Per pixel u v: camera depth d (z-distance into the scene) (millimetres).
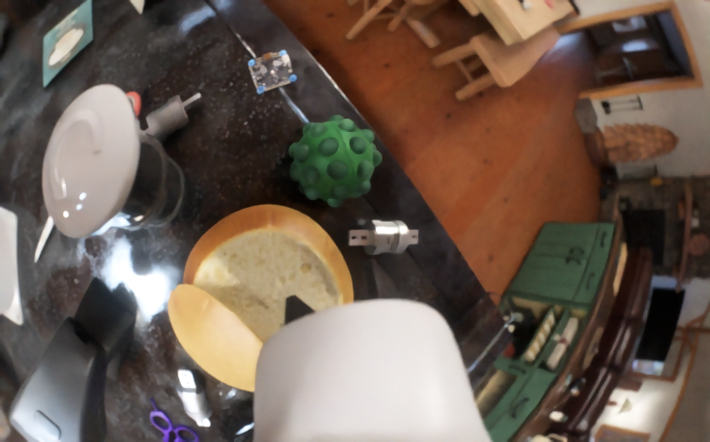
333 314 81
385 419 52
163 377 168
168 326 179
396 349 69
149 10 136
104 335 112
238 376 156
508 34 775
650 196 2237
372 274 104
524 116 1920
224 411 195
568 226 1684
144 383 154
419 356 68
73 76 96
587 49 3554
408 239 255
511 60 1163
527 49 1270
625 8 1132
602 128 2673
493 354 364
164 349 174
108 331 119
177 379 176
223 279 164
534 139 1975
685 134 1440
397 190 282
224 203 208
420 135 1438
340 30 1215
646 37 2598
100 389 79
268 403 64
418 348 70
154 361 166
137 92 155
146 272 171
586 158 2612
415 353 68
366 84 1292
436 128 1488
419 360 67
